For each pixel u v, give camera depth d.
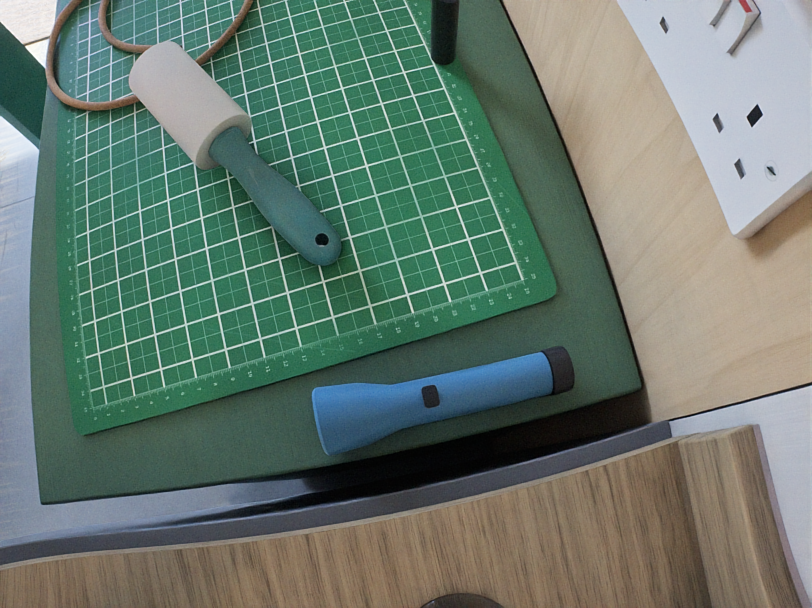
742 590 0.221
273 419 0.350
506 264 0.374
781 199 0.173
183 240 0.383
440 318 0.364
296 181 0.394
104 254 0.382
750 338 0.224
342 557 0.270
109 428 0.346
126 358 0.359
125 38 0.447
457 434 0.346
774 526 0.212
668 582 0.260
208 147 0.362
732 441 0.225
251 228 0.384
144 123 0.415
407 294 0.369
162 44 0.361
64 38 0.452
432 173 0.394
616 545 0.268
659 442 0.312
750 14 0.157
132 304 0.370
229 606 0.261
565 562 0.267
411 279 0.372
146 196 0.395
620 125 0.309
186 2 0.457
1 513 1.116
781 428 0.206
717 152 0.206
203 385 0.354
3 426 1.179
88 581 0.263
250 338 0.362
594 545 0.269
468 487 0.316
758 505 0.215
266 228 0.384
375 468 1.156
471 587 0.265
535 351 0.360
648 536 0.269
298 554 0.271
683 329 0.289
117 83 0.430
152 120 0.416
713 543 0.246
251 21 0.444
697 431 0.288
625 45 0.272
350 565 0.269
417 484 0.374
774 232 0.192
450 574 0.267
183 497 1.137
